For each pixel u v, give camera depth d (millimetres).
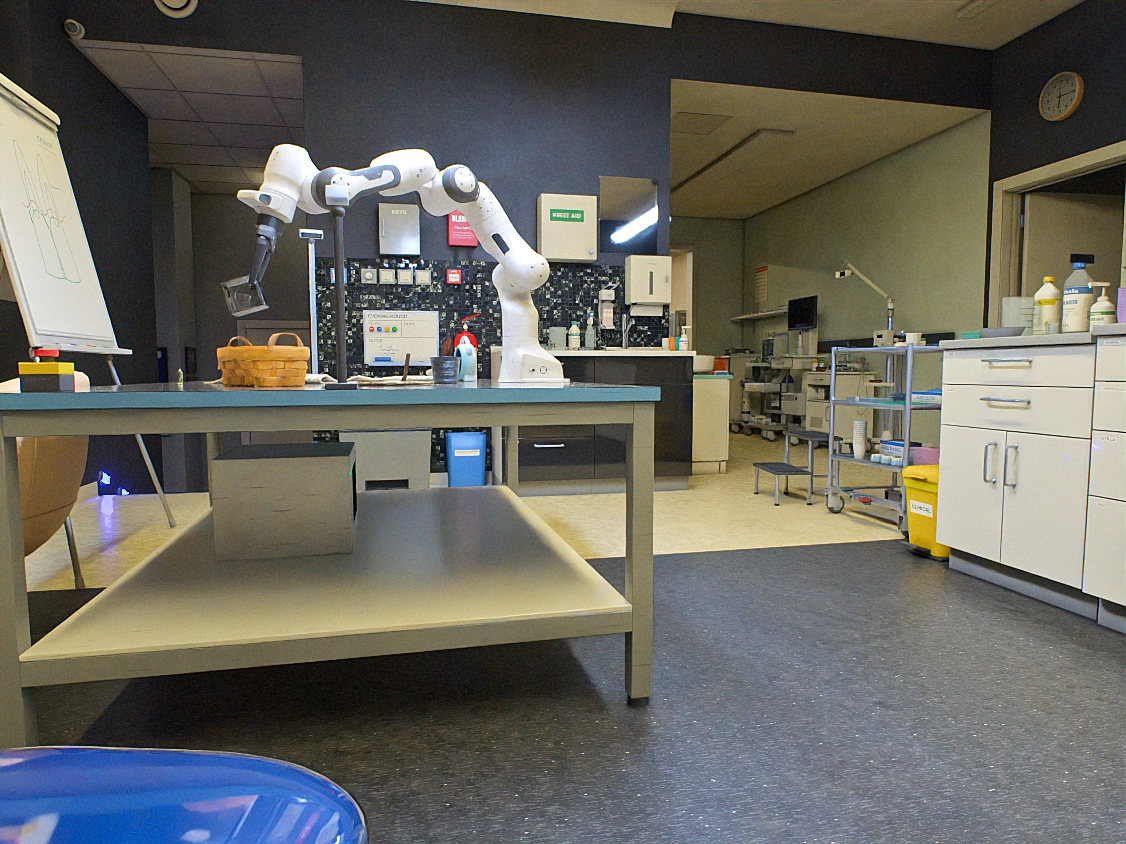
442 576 1769
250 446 2226
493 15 4381
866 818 1171
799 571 2628
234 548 1918
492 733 1457
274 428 1342
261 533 1932
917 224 5991
